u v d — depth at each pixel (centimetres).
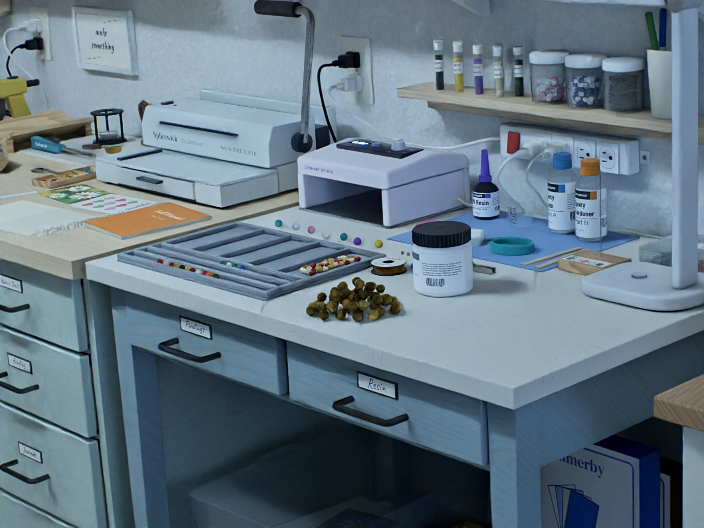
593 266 214.9
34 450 263.4
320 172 254.4
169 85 316.1
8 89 332.2
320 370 204.2
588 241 232.1
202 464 264.1
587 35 236.2
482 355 187.7
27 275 252.4
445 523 270.8
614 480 221.4
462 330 196.9
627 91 226.7
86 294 244.4
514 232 239.1
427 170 248.9
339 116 280.9
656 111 222.0
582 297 207.1
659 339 193.8
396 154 249.5
